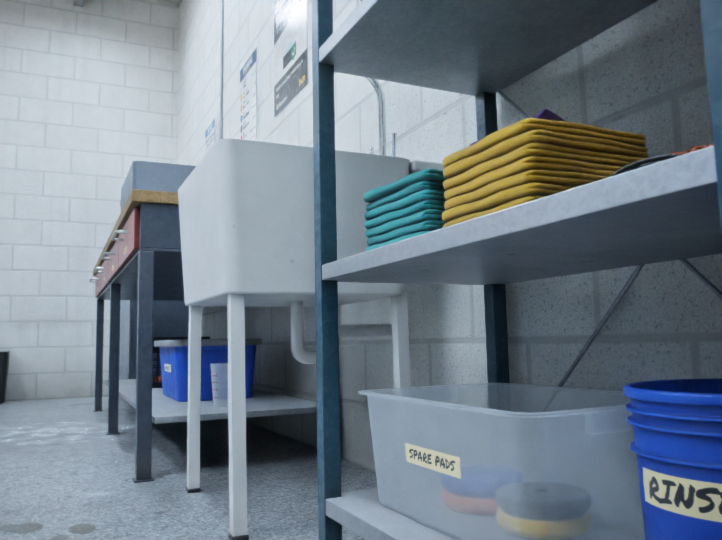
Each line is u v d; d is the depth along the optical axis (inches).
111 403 118.35
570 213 25.43
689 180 20.60
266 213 56.66
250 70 138.08
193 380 71.31
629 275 45.09
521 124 33.01
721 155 19.52
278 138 119.20
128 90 219.47
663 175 21.51
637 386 30.16
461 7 42.91
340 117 92.94
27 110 205.16
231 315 55.25
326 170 50.26
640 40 44.73
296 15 111.63
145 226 80.00
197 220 64.38
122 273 104.27
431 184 42.86
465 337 63.01
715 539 23.66
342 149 91.92
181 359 97.69
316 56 51.40
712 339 39.14
